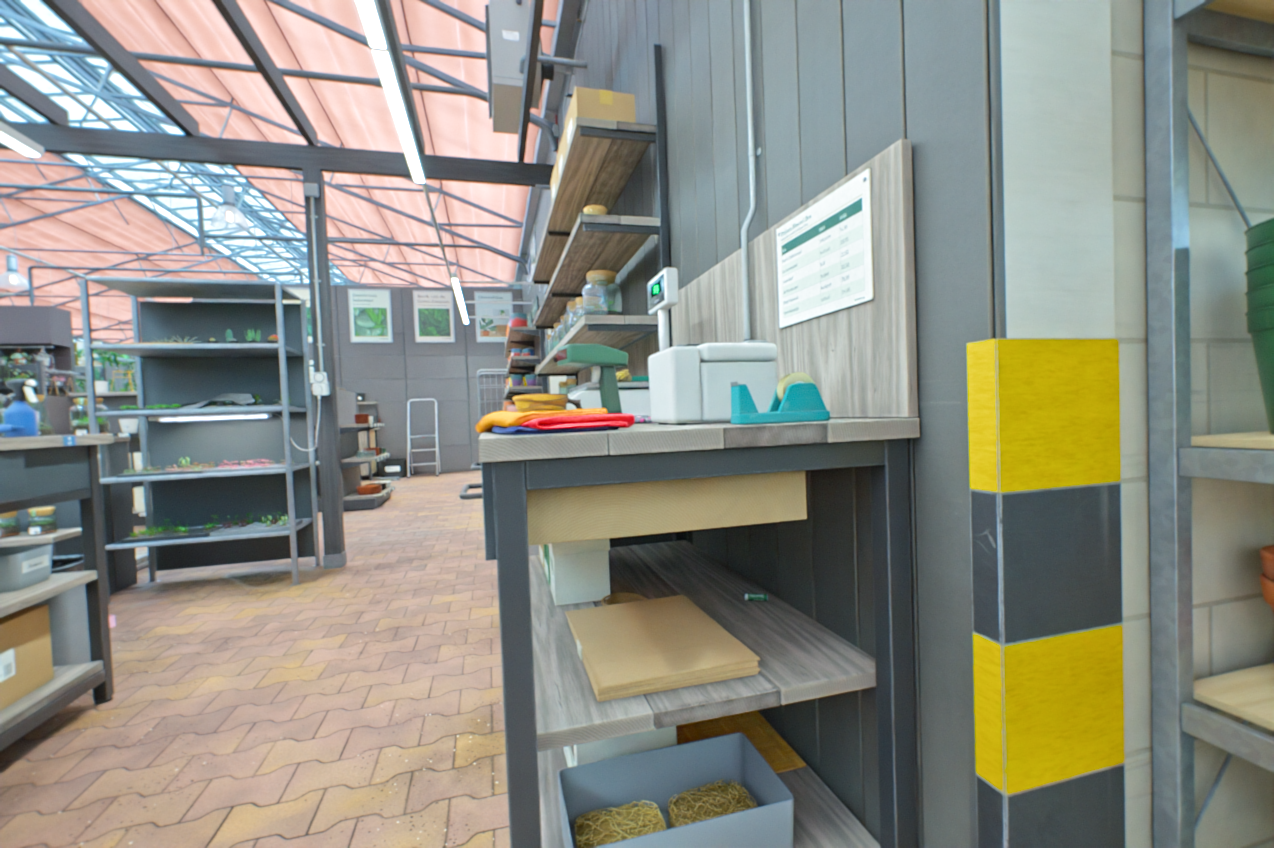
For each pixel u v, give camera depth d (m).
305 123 3.300
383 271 15.534
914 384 0.833
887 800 0.869
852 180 0.923
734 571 1.464
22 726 1.537
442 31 4.707
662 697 0.831
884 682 0.863
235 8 2.402
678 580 1.404
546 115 4.529
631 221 1.878
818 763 1.164
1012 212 0.708
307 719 1.718
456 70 5.245
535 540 0.759
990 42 0.697
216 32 5.899
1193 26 0.770
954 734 0.804
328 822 1.270
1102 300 0.751
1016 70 0.705
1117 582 0.764
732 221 1.441
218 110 7.937
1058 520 0.734
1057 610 0.736
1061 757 0.743
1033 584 0.724
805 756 1.210
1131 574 0.788
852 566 1.017
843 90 0.983
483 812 1.283
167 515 3.376
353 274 17.431
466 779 1.403
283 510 3.540
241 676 2.033
